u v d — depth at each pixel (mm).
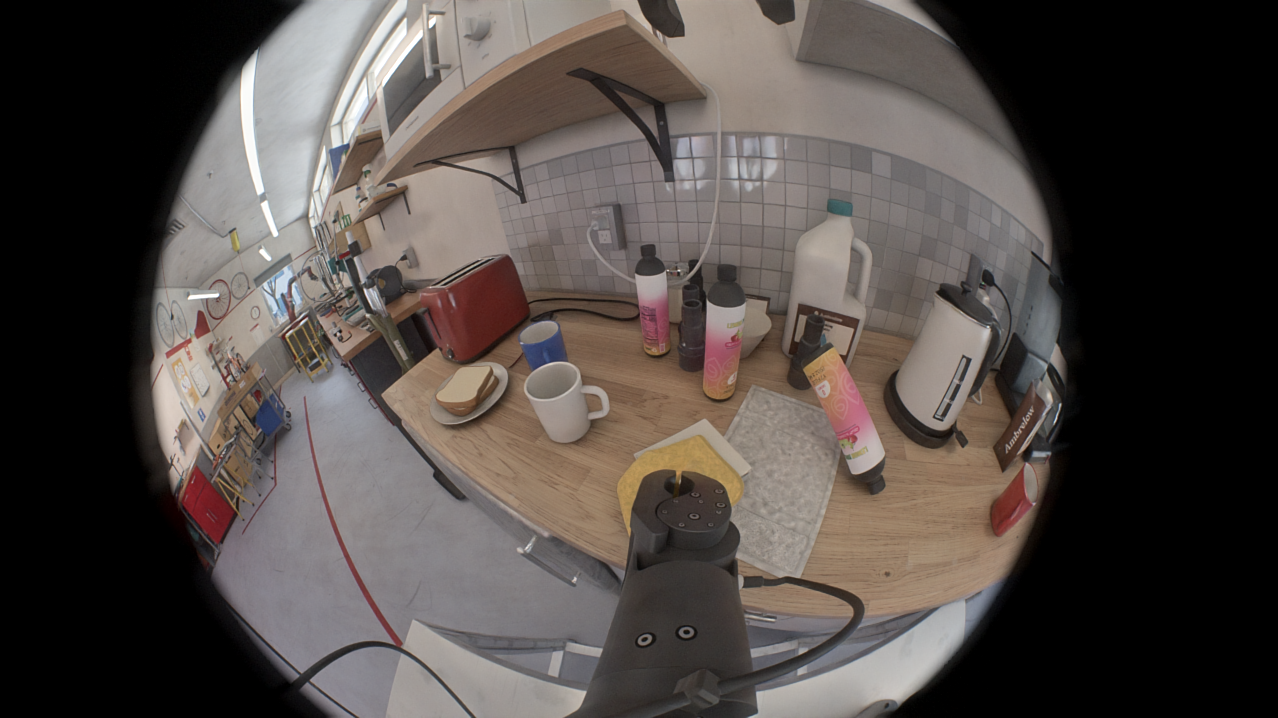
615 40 170
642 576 109
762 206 498
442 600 793
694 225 600
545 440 420
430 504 1248
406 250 1243
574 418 386
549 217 775
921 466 211
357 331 1108
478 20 159
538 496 340
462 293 575
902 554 139
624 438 402
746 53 305
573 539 285
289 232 2820
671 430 399
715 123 440
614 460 373
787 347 465
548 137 621
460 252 1078
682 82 316
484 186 815
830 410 272
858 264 441
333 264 1203
